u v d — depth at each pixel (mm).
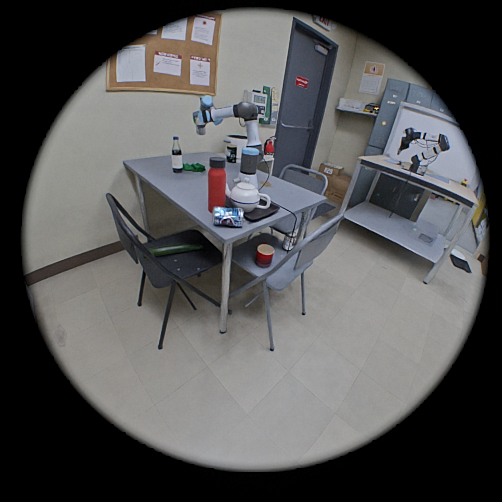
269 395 931
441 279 1852
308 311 1389
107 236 1519
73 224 1294
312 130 2901
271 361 1077
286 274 1009
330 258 1931
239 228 774
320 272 1745
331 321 1339
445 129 1835
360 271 1820
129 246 698
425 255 1753
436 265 1649
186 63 1288
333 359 1117
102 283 1348
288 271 1029
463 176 1861
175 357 1027
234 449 721
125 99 1164
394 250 2201
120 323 1131
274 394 937
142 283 1181
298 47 1998
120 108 1172
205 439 741
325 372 1050
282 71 1904
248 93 1712
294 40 1911
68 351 920
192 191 1014
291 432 800
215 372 994
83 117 1044
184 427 768
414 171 1622
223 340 1147
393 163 1948
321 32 1939
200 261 1012
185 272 937
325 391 966
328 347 1178
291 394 943
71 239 1325
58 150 1026
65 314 1096
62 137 1008
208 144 1771
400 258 2080
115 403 784
